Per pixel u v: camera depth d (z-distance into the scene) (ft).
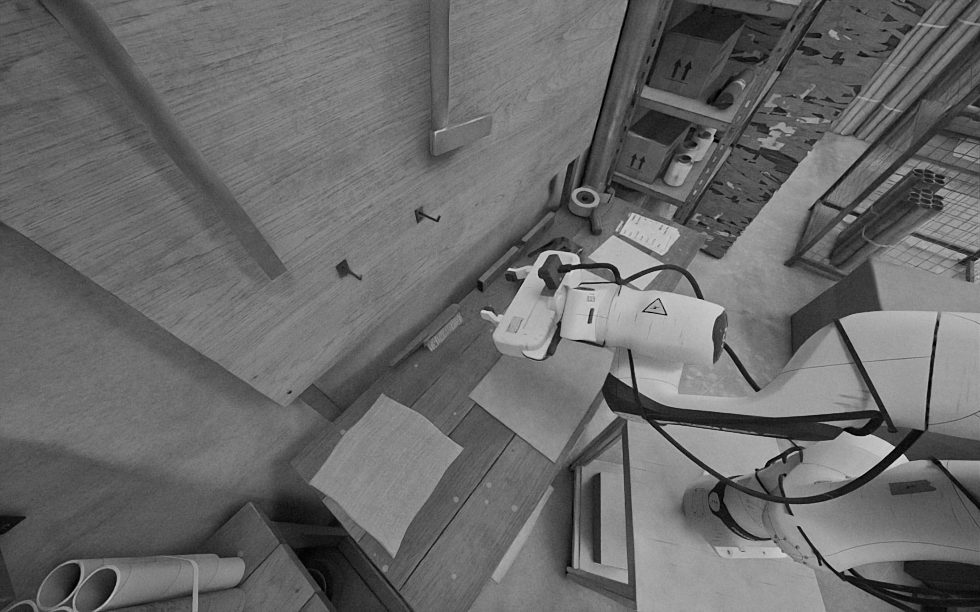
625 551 3.882
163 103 1.012
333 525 4.759
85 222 1.086
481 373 3.199
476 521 2.522
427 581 2.325
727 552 2.472
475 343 3.385
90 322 1.474
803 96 5.090
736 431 1.286
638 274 1.424
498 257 4.450
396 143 1.865
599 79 3.359
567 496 4.932
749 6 3.297
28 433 1.510
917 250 7.641
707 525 2.441
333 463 2.759
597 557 3.972
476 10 1.815
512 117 2.569
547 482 2.665
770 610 2.289
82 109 0.962
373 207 1.976
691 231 4.270
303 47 1.296
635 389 1.510
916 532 1.297
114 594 1.541
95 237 1.123
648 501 2.663
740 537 2.255
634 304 1.387
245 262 1.558
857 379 1.005
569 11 2.433
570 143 3.617
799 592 2.340
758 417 1.192
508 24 2.045
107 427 1.757
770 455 2.845
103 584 1.645
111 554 2.188
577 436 2.862
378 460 2.769
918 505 1.289
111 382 1.661
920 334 0.934
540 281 1.727
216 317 1.589
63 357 1.465
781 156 5.730
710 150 5.662
